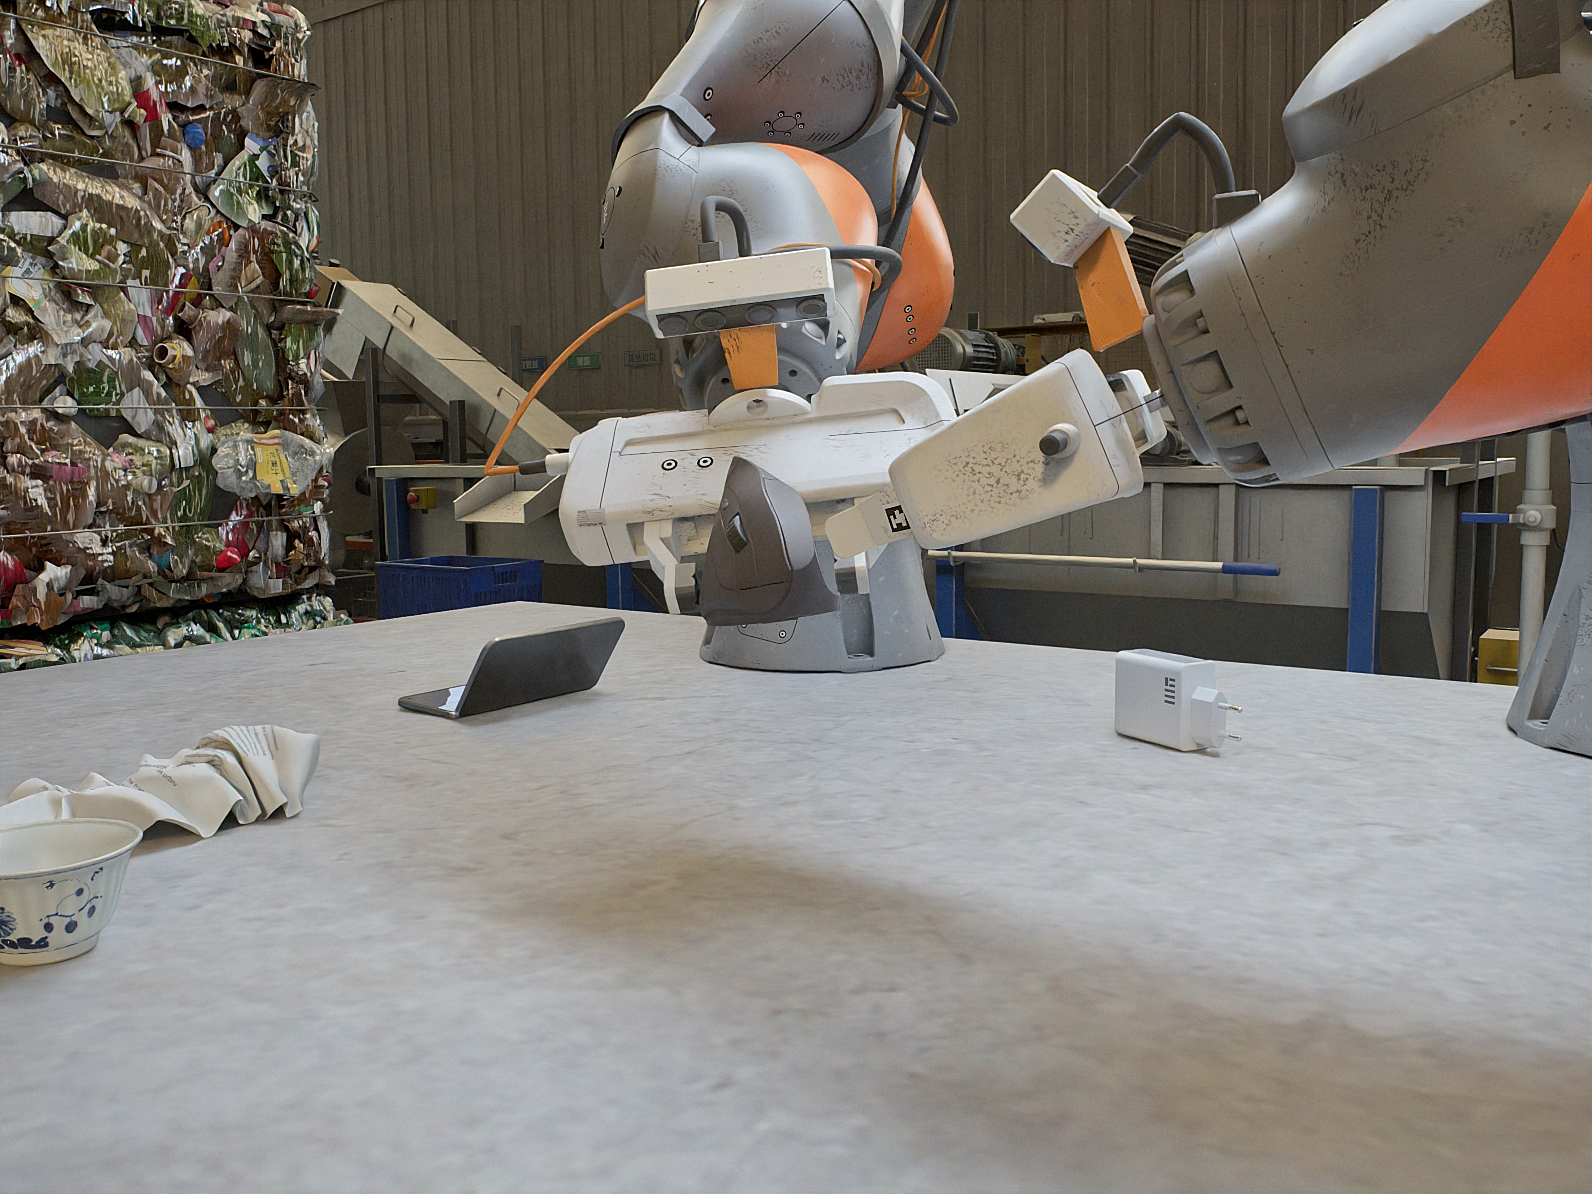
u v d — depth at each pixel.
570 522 0.657
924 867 0.676
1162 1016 0.497
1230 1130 0.413
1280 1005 0.504
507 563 4.178
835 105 0.855
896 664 1.254
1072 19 6.688
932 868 0.674
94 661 1.358
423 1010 0.511
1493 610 5.879
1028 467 0.466
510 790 0.836
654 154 0.747
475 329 9.285
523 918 0.610
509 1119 0.427
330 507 5.879
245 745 0.782
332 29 9.825
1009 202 6.984
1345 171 0.459
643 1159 0.403
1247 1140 0.407
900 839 0.724
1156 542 3.360
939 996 0.519
